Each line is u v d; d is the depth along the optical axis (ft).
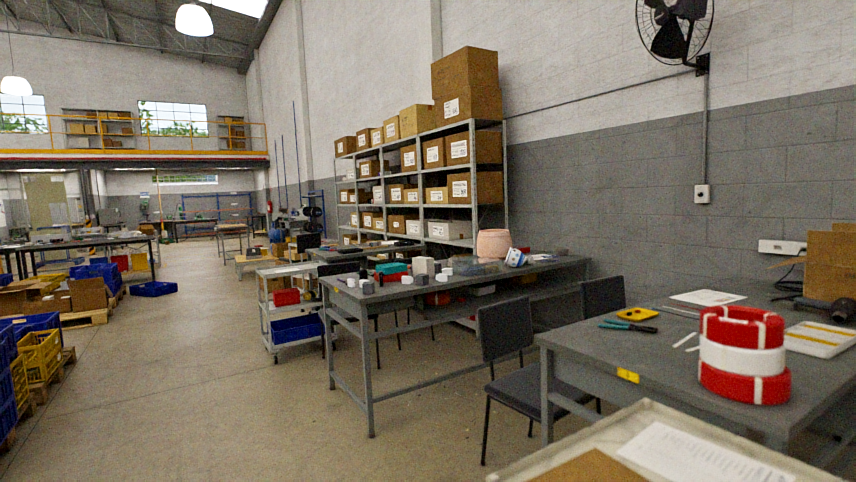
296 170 38.365
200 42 49.781
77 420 9.075
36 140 47.842
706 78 8.410
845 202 6.837
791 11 7.199
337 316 9.101
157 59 53.300
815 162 7.118
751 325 3.422
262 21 39.197
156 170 49.240
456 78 12.749
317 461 7.328
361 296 7.780
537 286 10.701
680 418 3.673
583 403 6.122
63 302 16.622
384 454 7.446
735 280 7.701
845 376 3.837
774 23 7.420
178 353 12.923
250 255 24.857
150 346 13.671
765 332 3.397
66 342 14.435
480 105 12.427
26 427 8.859
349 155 21.049
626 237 10.340
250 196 59.862
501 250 10.978
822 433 7.363
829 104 6.893
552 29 11.706
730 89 8.112
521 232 13.550
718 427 3.670
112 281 19.131
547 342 5.144
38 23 47.208
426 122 15.261
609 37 10.228
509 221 13.999
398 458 7.315
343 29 25.235
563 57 11.472
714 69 8.319
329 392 9.912
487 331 6.780
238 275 24.819
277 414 8.996
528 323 7.386
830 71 6.843
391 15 19.814
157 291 21.072
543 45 12.039
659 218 9.576
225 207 58.609
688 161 8.913
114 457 7.677
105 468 7.362
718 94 8.300
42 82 47.753
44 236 23.102
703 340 3.751
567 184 11.764
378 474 6.916
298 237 16.757
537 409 5.876
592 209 11.124
